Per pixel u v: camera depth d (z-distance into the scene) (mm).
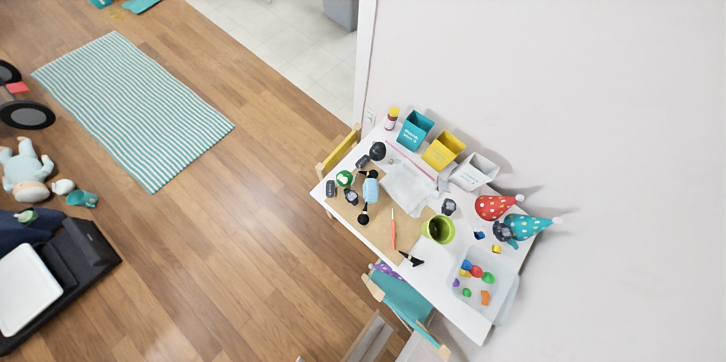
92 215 1161
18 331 906
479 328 631
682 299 373
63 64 1509
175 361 953
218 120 1404
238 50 1660
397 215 738
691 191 445
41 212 1051
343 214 730
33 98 1411
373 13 632
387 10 608
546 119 533
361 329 1032
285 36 1743
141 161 1276
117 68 1526
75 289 982
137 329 988
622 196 543
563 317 517
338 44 1740
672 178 450
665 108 386
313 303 1061
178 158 1294
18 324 876
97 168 1259
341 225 1208
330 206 738
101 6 1745
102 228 1140
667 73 356
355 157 817
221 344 983
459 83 620
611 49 379
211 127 1385
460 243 719
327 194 741
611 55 384
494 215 716
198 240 1142
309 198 1256
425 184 775
